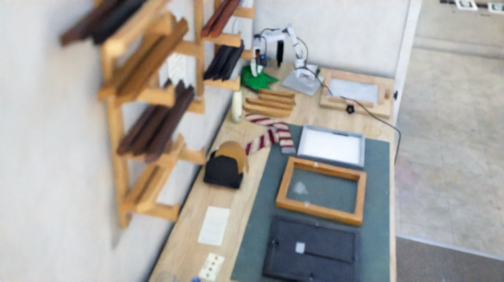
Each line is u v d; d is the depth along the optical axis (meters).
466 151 3.830
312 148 2.072
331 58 2.628
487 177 3.606
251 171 1.954
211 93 2.010
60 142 0.979
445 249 3.052
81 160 1.067
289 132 2.151
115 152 1.193
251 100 2.313
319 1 2.508
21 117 0.856
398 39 2.511
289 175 1.906
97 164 1.138
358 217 1.754
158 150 1.160
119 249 1.328
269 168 1.970
